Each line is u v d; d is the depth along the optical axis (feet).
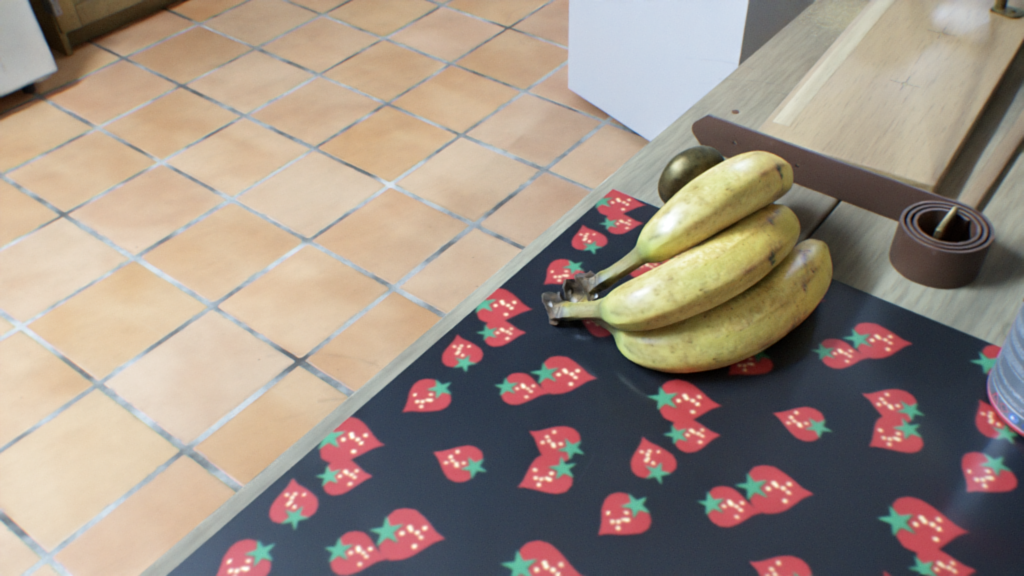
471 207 6.921
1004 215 2.095
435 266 6.436
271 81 8.367
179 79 8.429
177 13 9.409
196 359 5.842
